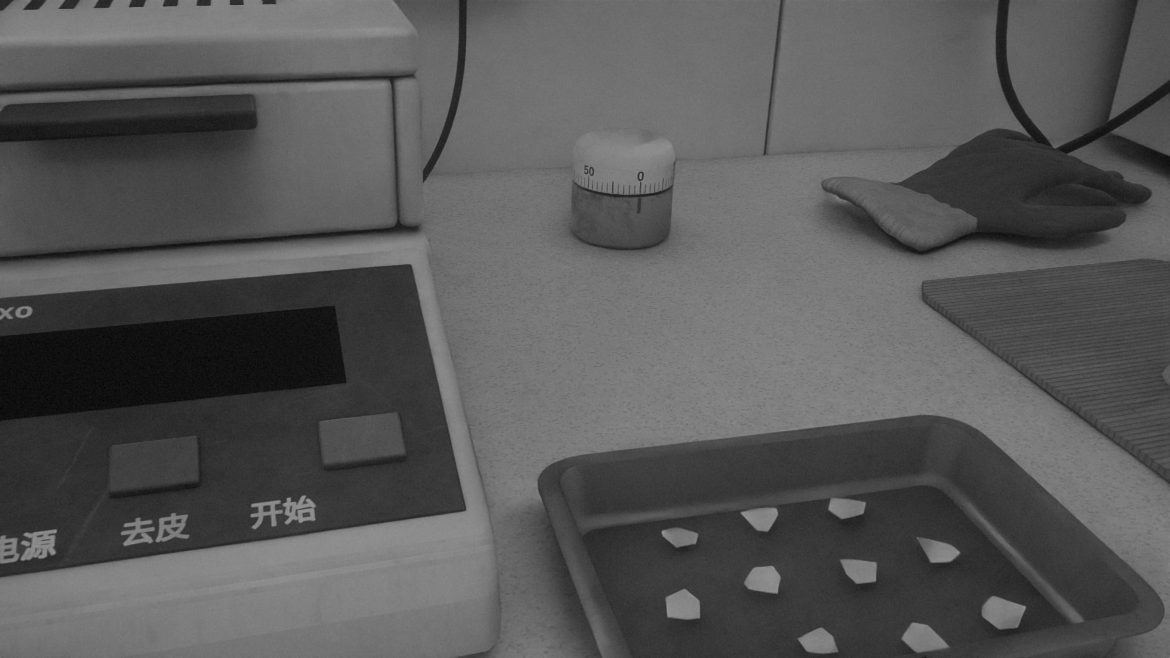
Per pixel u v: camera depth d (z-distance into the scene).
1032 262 0.648
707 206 0.717
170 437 0.330
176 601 0.298
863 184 0.683
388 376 0.359
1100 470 0.442
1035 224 0.657
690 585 0.366
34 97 0.349
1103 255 0.663
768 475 0.410
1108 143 0.897
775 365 0.516
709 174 0.780
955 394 0.496
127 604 0.295
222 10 0.391
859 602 0.361
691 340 0.537
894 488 0.422
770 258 0.638
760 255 0.642
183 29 0.358
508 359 0.512
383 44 0.374
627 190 0.623
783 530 0.395
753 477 0.408
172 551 0.304
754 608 0.356
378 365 0.361
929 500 0.416
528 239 0.652
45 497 0.310
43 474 0.315
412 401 0.353
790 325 0.556
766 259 0.637
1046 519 0.373
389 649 0.319
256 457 0.329
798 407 0.480
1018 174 0.692
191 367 0.349
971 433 0.417
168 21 0.370
